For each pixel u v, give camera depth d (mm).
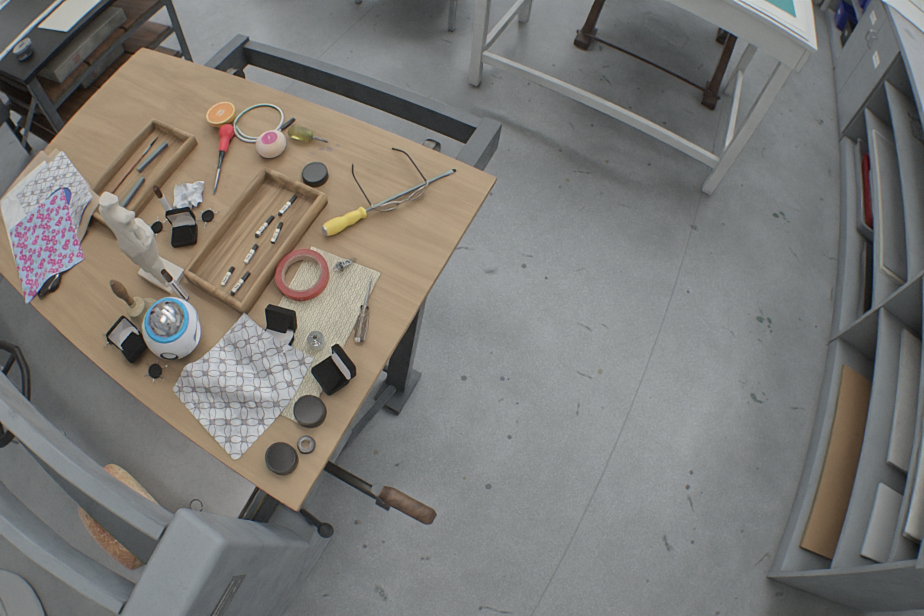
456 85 2554
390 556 1696
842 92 2639
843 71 2675
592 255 2183
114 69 1871
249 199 1153
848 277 2107
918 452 1123
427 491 1793
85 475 573
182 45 2125
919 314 1545
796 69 1527
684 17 2966
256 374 998
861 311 1996
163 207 1093
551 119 2482
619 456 1852
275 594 1030
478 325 2045
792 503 1757
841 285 2110
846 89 2575
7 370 802
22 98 1836
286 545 932
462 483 1807
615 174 2361
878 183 2014
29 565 874
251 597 850
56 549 554
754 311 2103
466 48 2678
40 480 964
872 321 1764
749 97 2675
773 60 2875
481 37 2268
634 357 2008
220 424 960
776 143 2534
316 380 1002
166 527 624
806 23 1457
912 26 1953
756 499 1772
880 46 2095
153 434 1034
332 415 980
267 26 2756
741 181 2395
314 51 2652
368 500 1773
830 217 2348
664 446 1866
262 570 842
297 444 947
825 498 1665
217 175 1182
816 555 1585
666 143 2462
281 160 1212
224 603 709
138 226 878
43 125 1961
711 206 2318
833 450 1747
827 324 2088
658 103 2579
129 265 1093
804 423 1896
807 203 2373
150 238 913
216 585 643
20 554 881
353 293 1076
